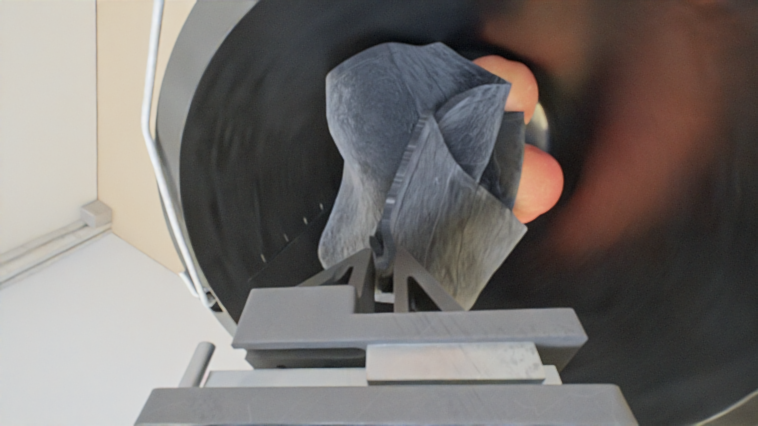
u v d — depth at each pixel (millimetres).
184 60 128
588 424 56
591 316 225
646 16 109
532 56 242
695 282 161
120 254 653
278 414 62
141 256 673
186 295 666
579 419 56
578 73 205
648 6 104
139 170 554
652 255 191
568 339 69
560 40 176
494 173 250
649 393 172
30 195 501
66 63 429
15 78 389
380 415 60
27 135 442
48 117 452
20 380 458
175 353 583
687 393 156
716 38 97
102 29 433
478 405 60
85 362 509
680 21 101
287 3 118
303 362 82
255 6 111
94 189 609
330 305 80
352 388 64
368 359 71
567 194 299
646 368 178
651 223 192
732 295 143
